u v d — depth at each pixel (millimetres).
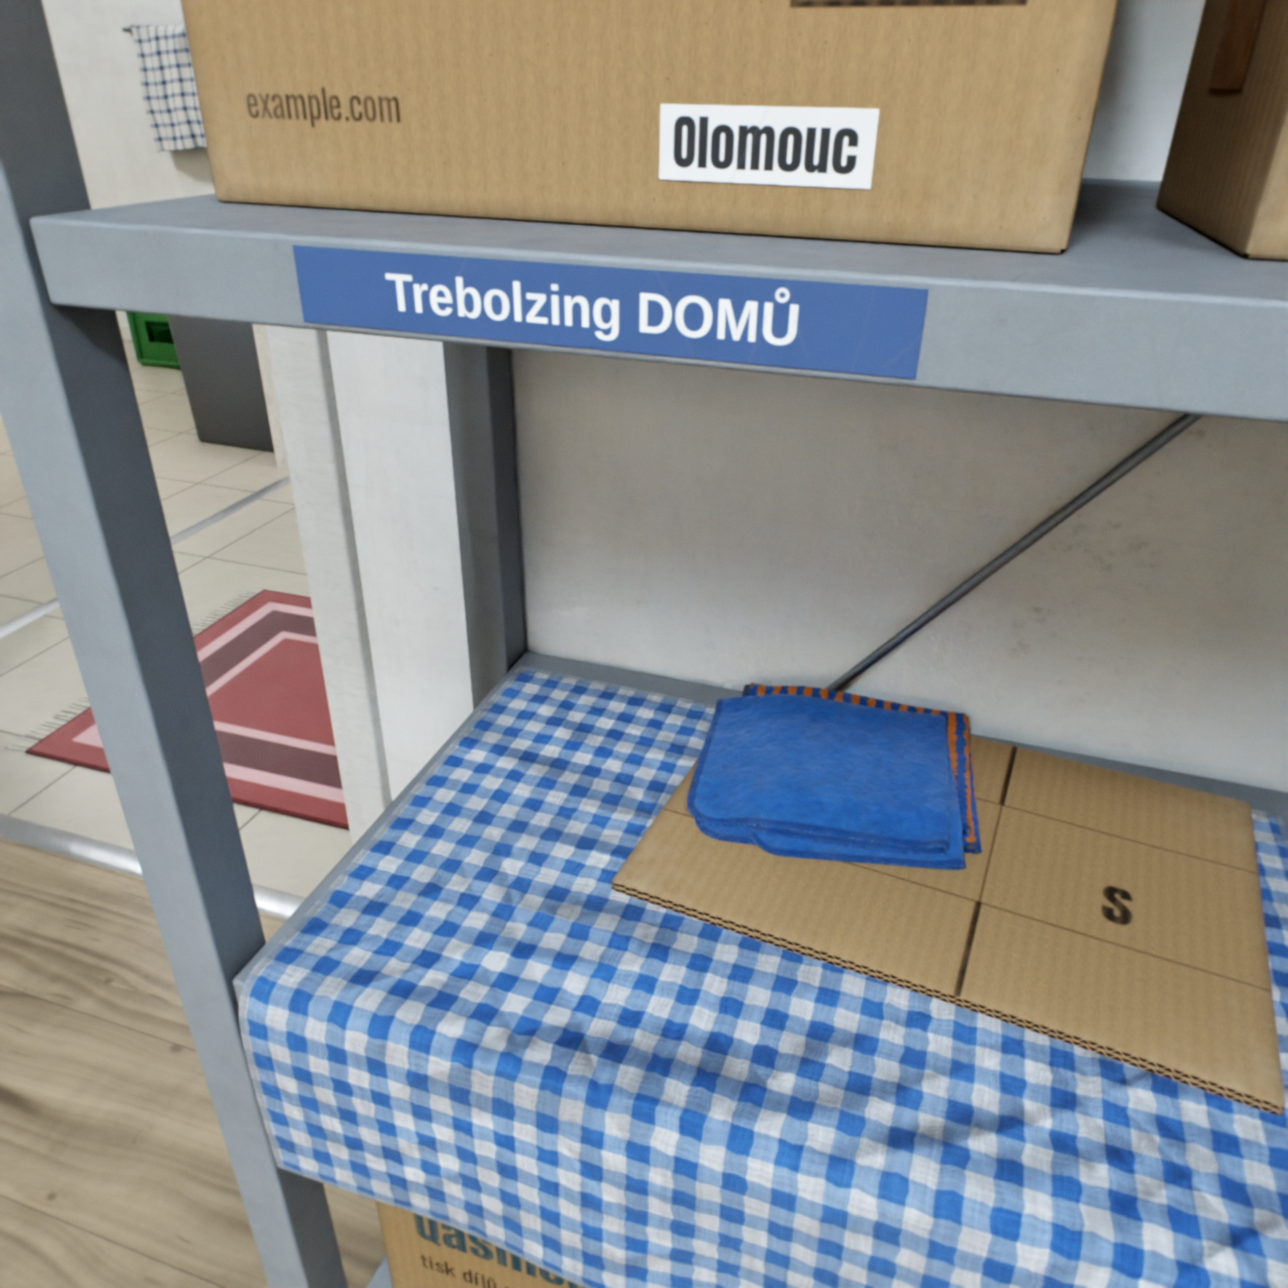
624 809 665
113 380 400
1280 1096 472
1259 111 302
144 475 424
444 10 333
